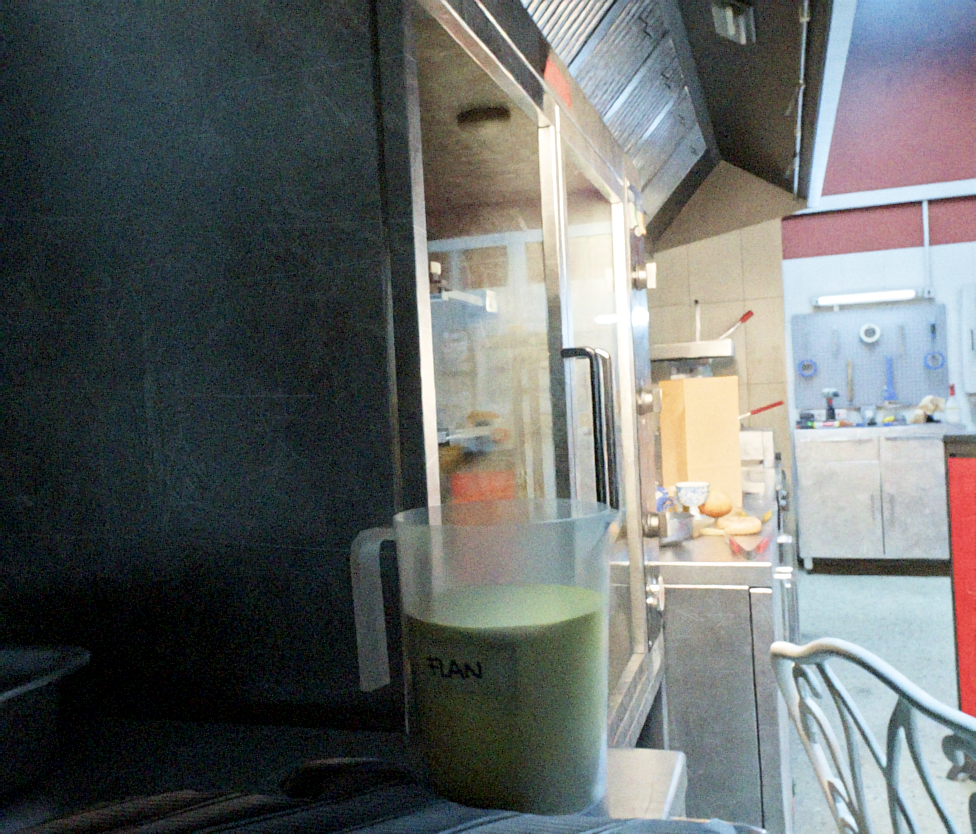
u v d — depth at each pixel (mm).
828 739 1194
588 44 2455
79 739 612
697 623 1675
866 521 5942
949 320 6214
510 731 447
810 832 2646
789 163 3641
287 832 404
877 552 5929
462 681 449
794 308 6493
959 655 2933
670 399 2407
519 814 407
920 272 6256
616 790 489
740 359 4682
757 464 4020
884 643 4475
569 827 394
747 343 4670
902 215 6286
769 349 4640
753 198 4636
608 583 478
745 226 4651
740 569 1650
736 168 4656
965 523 2896
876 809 2771
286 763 550
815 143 3381
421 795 434
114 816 432
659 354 3802
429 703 468
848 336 6370
